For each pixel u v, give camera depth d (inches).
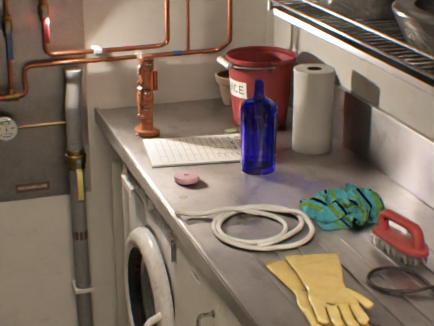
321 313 67.83
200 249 78.90
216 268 75.50
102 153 119.46
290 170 97.10
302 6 86.56
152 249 101.00
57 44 112.59
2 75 111.62
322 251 79.18
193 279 85.68
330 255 76.85
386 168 95.57
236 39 120.23
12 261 120.35
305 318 68.41
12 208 117.92
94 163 119.56
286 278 73.95
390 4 78.71
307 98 99.52
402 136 91.66
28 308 123.37
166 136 107.11
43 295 123.46
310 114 100.02
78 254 119.81
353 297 70.25
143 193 105.69
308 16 82.03
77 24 112.57
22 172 116.59
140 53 115.91
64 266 123.05
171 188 92.36
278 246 79.12
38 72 112.98
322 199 86.44
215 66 120.54
